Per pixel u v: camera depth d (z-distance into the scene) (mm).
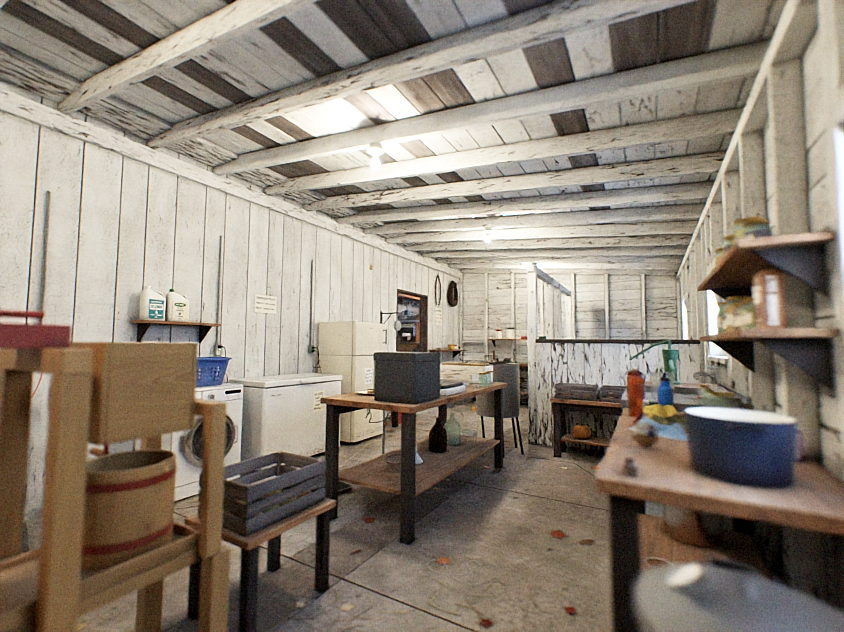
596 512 2942
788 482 1038
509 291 8670
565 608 1855
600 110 2534
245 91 2687
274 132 3255
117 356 1273
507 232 5565
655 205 4137
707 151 2928
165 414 1395
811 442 1553
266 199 4500
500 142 3078
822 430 1521
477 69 2244
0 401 1284
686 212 4010
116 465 1496
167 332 3583
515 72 2240
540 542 2484
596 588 2018
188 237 3769
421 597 1932
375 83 2225
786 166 1637
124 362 1289
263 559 2256
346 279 5744
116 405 1268
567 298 7430
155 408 1367
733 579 709
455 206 4639
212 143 3573
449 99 2562
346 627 1722
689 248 4898
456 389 3128
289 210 4788
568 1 1707
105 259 3184
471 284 9129
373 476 2845
